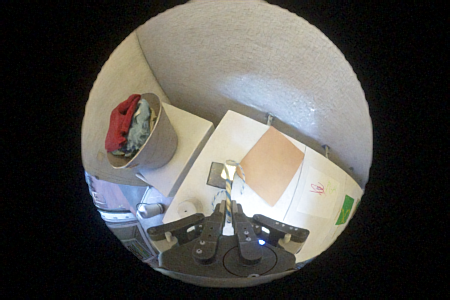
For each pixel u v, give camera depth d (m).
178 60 0.456
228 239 0.053
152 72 0.649
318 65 0.188
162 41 0.327
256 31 0.203
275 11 0.082
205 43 0.316
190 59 0.428
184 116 0.717
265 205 0.323
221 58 0.368
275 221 0.069
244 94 0.506
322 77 0.213
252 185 0.350
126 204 1.092
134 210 1.075
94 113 0.256
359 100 0.115
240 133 0.439
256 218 0.079
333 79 0.182
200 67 0.460
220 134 0.439
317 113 0.350
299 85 0.306
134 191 1.218
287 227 0.056
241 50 0.300
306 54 0.186
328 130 0.371
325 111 0.312
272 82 0.366
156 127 0.344
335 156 0.455
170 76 0.625
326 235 0.194
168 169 0.565
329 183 0.326
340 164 0.463
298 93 0.338
